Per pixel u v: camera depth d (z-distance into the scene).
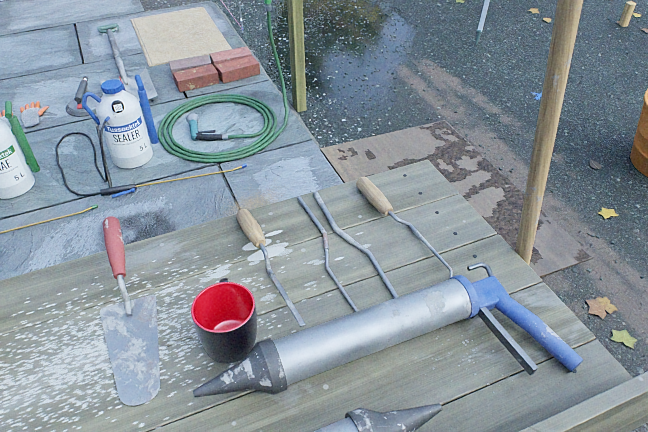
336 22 3.558
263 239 0.885
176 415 0.707
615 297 1.879
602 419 0.623
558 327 0.798
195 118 2.602
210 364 0.761
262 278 0.875
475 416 0.700
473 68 3.082
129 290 0.861
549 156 0.759
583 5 3.707
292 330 0.802
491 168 2.402
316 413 0.706
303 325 0.765
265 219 0.977
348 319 0.738
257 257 0.909
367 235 0.943
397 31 3.447
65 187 2.315
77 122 2.682
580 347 0.773
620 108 2.757
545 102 0.700
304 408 0.711
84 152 2.498
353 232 0.949
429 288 0.780
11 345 0.788
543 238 2.082
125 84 2.925
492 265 0.889
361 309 0.828
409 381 0.738
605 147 2.516
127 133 2.286
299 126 2.629
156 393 0.727
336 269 0.887
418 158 2.451
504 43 3.305
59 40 3.360
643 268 1.974
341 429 0.624
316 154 2.460
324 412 0.707
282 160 2.433
